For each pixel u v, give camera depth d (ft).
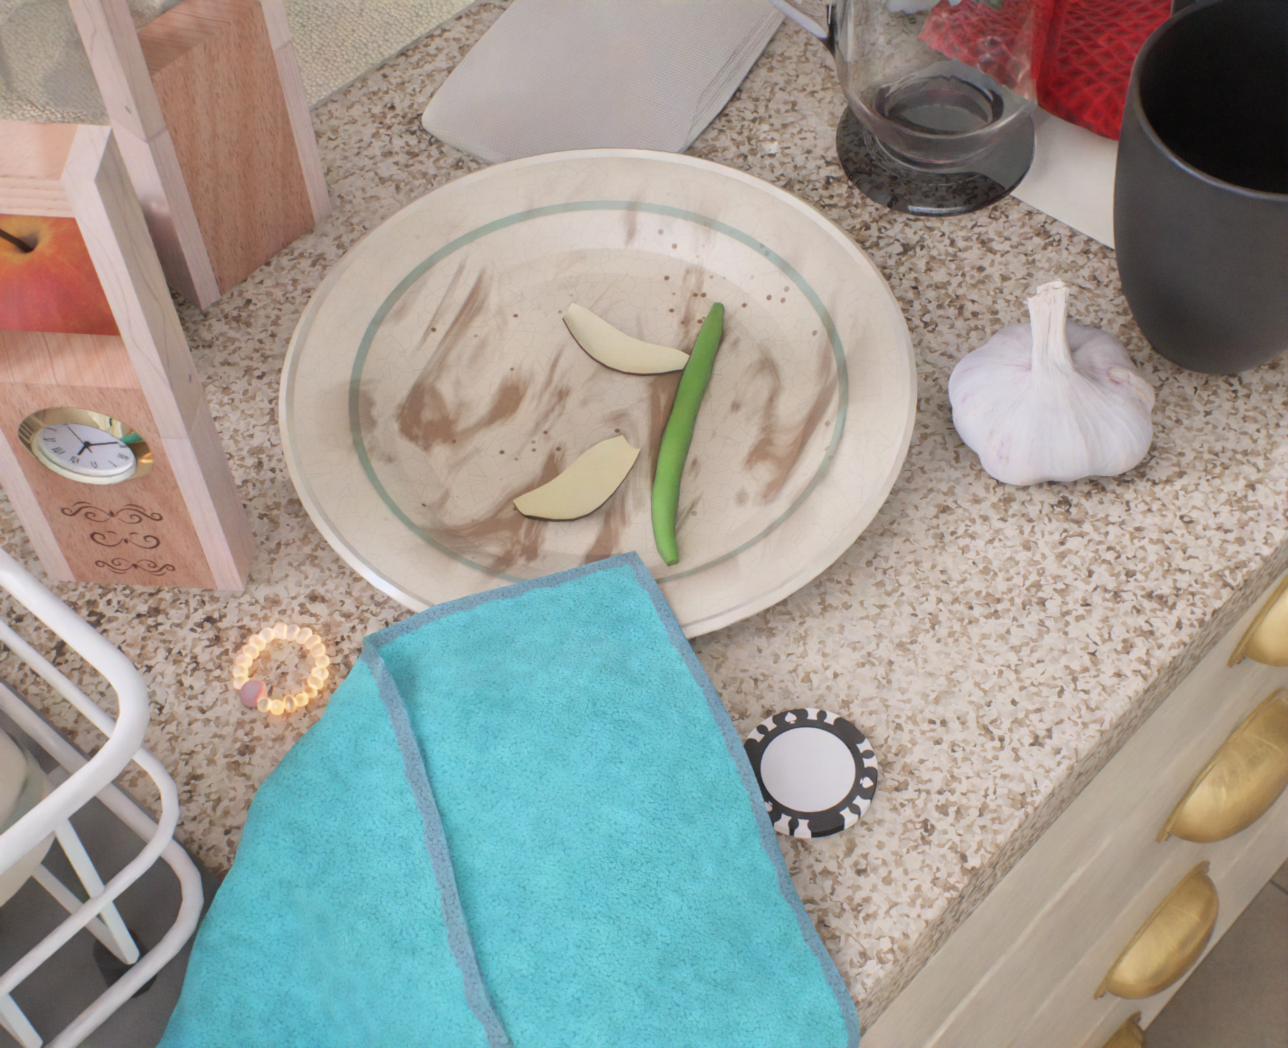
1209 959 4.941
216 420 2.181
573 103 2.412
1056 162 2.360
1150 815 2.738
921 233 2.308
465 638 1.909
